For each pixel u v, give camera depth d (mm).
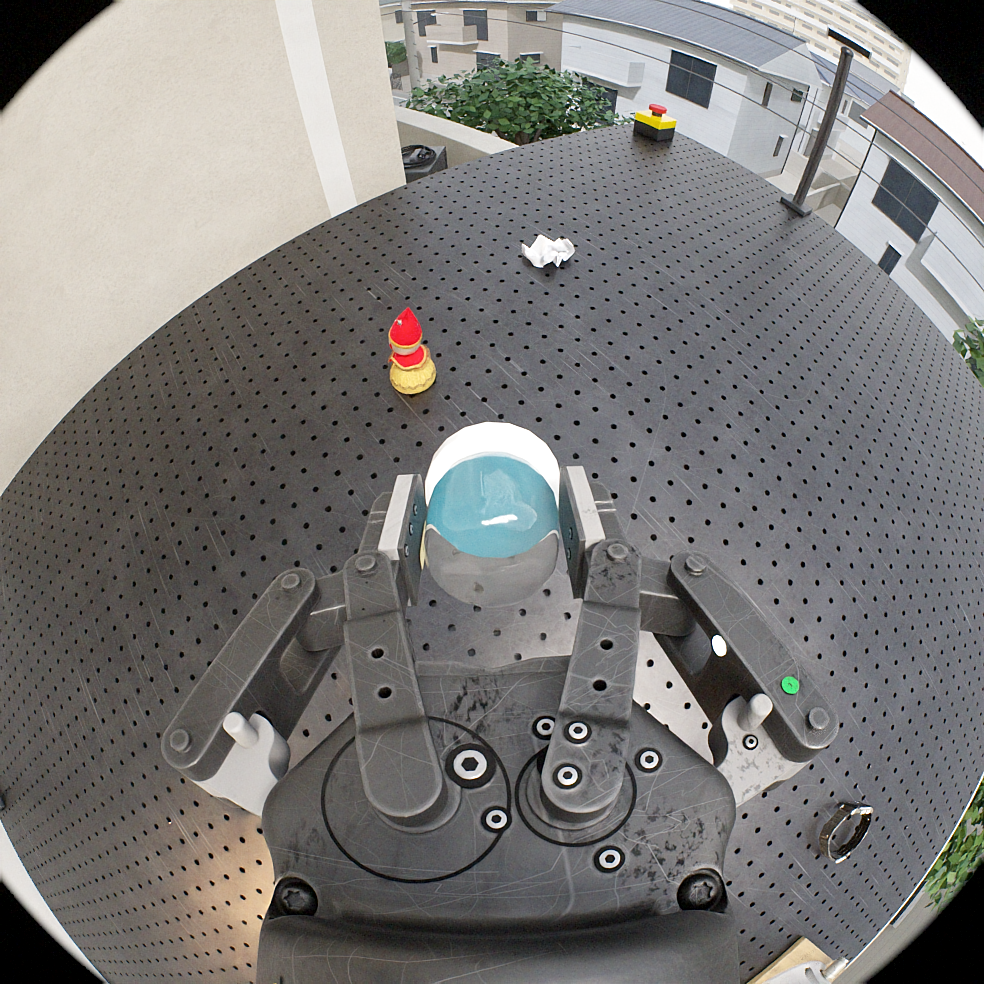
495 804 61
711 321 476
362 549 120
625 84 10565
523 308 484
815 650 323
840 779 267
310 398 444
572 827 56
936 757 244
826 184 12850
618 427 418
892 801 239
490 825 58
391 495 140
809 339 470
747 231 567
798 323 481
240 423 437
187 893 238
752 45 6615
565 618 362
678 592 98
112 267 531
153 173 457
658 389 435
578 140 693
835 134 14302
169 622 352
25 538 391
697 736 305
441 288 502
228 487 407
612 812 58
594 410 434
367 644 82
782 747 64
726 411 424
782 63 6636
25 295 406
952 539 349
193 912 225
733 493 388
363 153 710
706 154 699
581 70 11239
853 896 194
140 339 688
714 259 528
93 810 258
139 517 397
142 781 285
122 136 353
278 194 672
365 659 79
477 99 4591
